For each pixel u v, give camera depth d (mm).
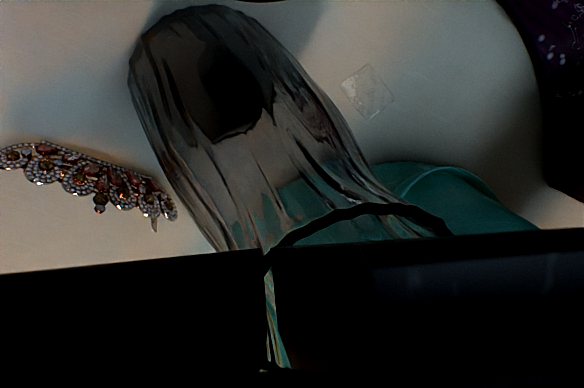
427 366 51
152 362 58
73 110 334
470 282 57
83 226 372
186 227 394
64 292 55
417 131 409
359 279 63
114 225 378
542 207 482
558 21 379
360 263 62
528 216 483
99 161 343
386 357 52
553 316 57
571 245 58
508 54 399
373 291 57
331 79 371
